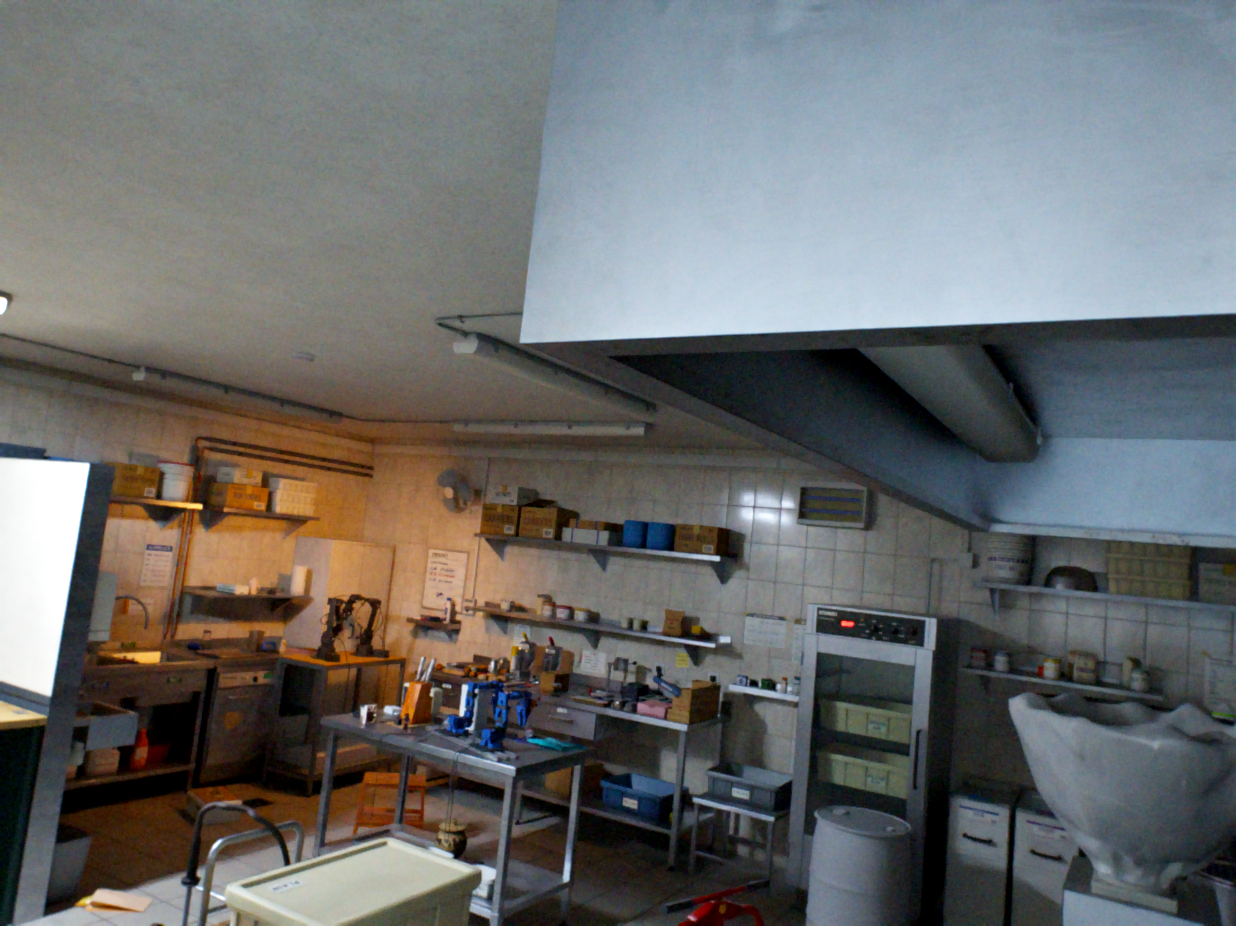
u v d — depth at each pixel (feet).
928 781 16.138
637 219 1.996
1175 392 5.260
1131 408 5.806
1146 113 1.505
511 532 23.280
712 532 20.436
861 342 1.804
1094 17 1.570
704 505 21.597
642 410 15.849
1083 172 1.542
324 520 25.946
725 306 1.854
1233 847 14.322
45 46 5.544
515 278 9.408
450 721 15.273
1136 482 6.804
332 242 8.823
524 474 24.453
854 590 19.500
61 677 13.758
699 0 1.997
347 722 15.578
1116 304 1.486
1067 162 1.557
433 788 22.703
